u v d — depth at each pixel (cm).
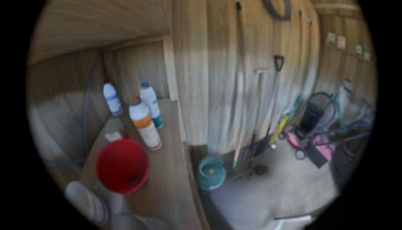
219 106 71.3
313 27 69.5
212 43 53.7
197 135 78.0
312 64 94.2
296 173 48.6
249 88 72.1
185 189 15.1
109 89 35.0
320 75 101.7
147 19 17.4
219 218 30.3
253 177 67.0
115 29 16.9
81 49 18.5
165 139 30.4
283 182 47.3
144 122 21.7
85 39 12.6
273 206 26.3
